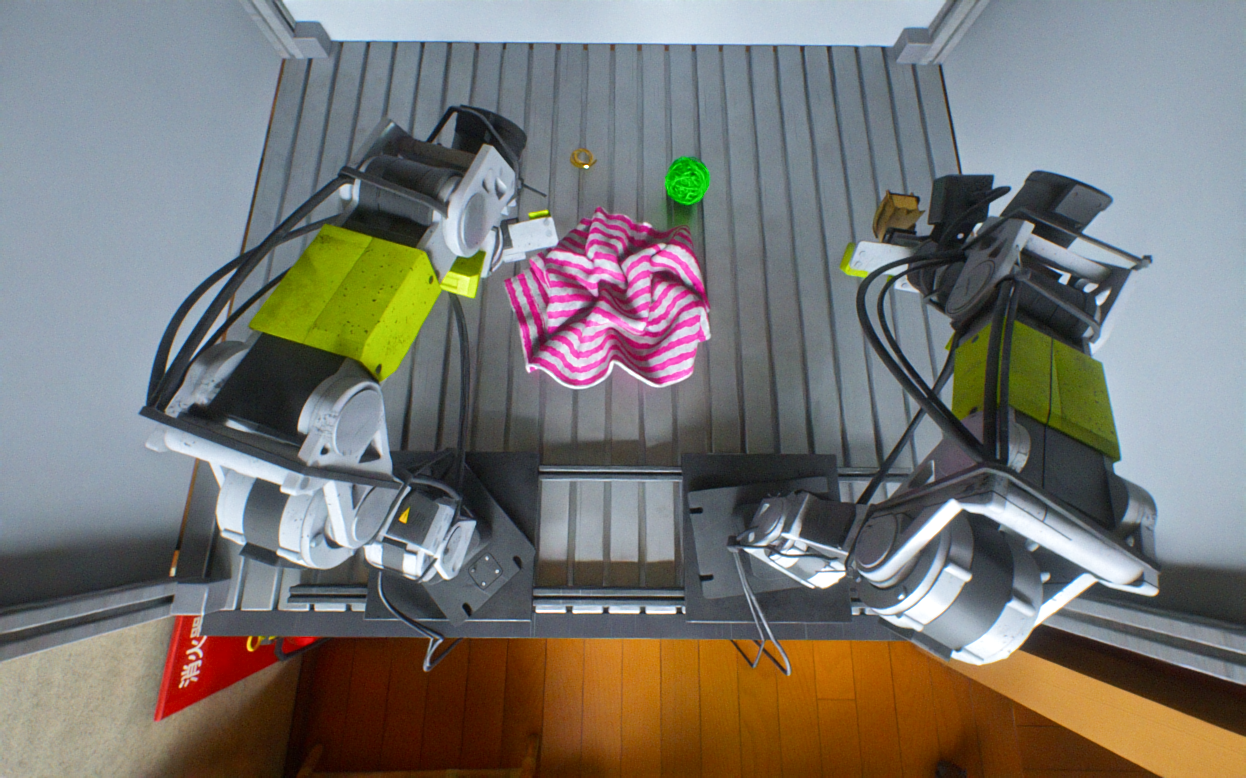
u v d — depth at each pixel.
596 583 0.609
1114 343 0.524
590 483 0.639
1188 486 0.455
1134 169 0.505
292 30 0.782
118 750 0.769
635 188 0.748
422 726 1.238
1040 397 0.261
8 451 0.446
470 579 0.577
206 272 0.660
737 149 0.766
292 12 0.768
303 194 0.744
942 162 0.762
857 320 0.697
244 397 0.236
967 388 0.291
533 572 0.588
